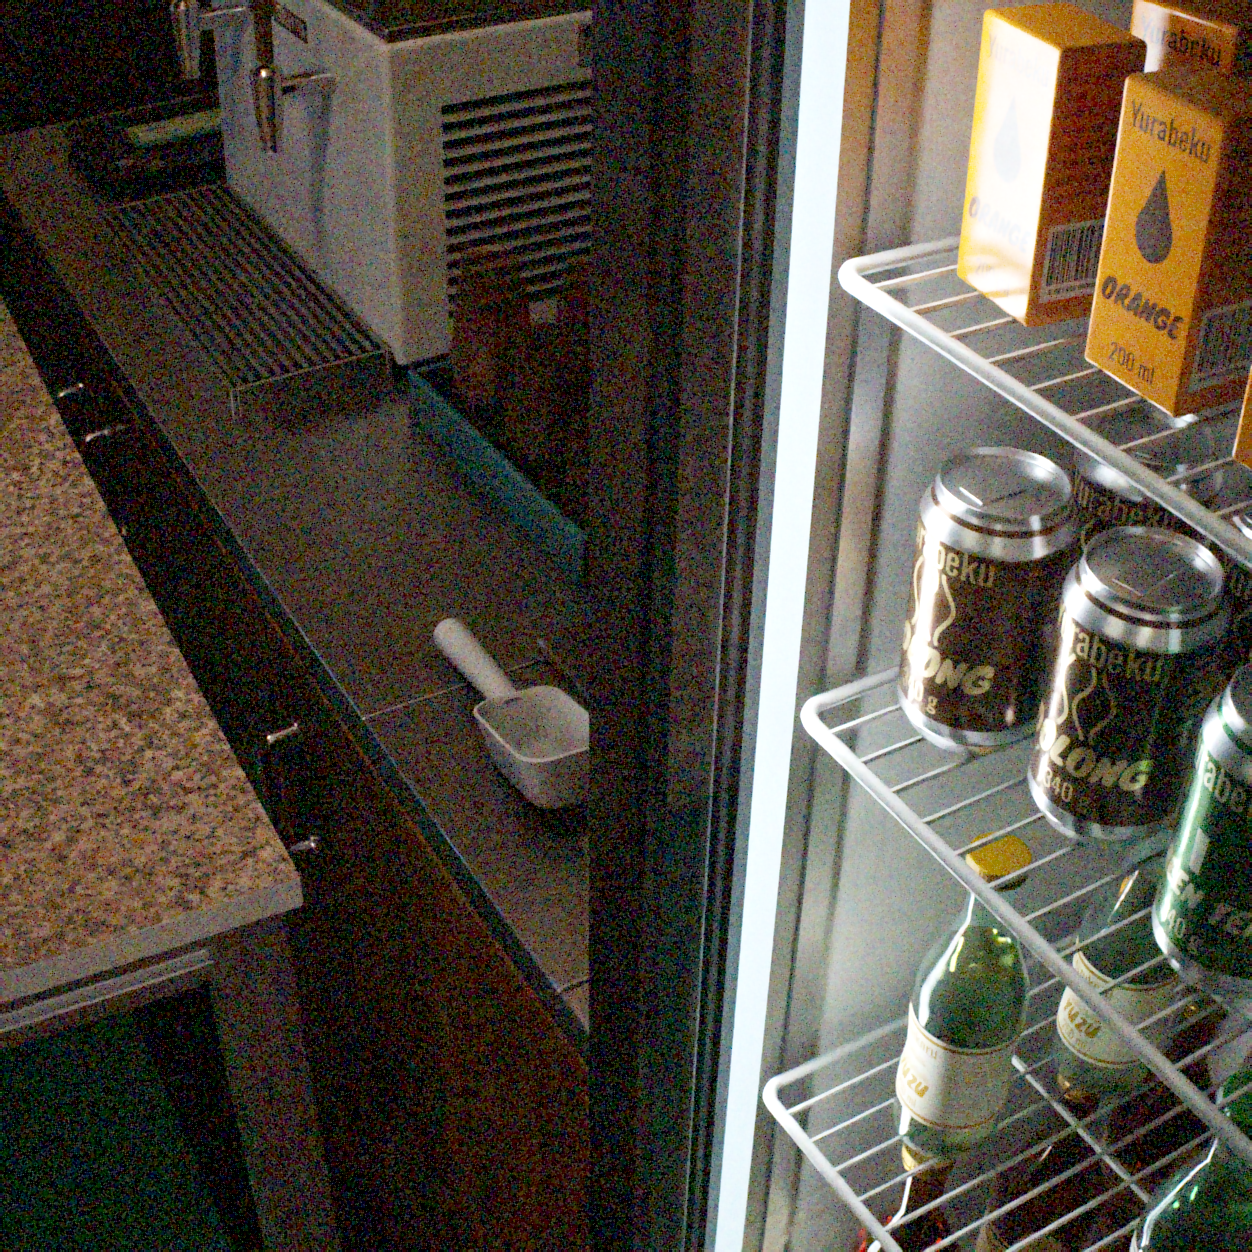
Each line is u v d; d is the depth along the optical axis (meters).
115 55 2.833
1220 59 0.608
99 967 1.023
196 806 1.113
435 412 1.488
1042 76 0.581
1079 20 0.595
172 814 1.106
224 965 1.085
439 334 1.588
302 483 1.452
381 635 1.285
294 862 1.533
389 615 1.305
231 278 1.701
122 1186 1.607
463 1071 1.243
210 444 1.501
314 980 1.618
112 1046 1.748
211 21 1.684
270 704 1.427
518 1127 1.163
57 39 2.767
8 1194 1.590
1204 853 0.614
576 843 1.112
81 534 1.364
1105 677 0.661
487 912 1.084
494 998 1.124
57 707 1.190
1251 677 0.613
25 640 1.251
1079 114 0.584
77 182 1.983
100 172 1.961
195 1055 2.042
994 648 0.719
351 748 1.253
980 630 0.715
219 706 1.626
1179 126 0.535
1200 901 0.623
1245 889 0.606
